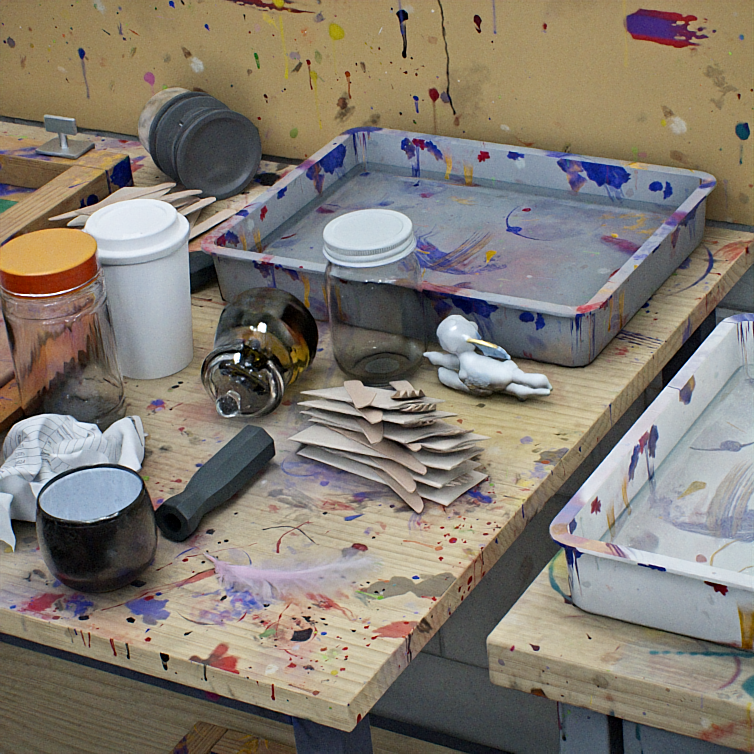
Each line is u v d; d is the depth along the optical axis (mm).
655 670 1464
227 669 1510
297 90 2205
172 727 2502
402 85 2138
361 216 1813
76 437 1722
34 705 2563
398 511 1662
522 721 2465
